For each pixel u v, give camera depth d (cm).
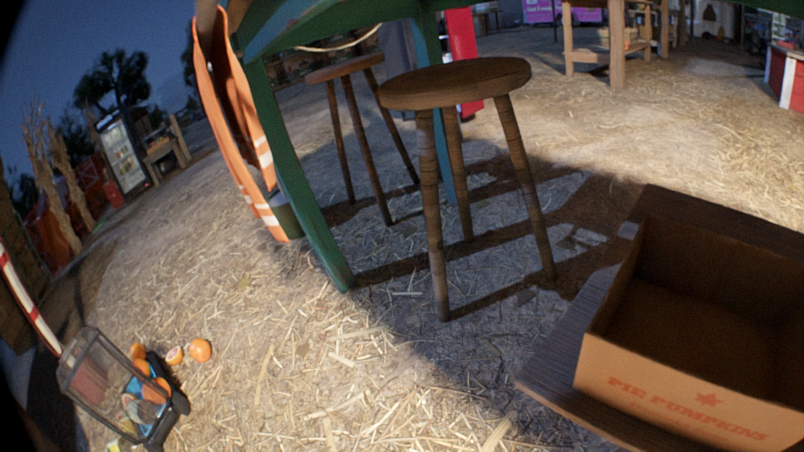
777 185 101.0
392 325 76.7
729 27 738.2
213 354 68.2
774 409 15.0
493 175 135.5
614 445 45.4
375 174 105.3
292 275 97.0
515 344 68.4
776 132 146.2
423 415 56.0
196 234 134.1
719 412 19.5
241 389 59.4
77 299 87.4
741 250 30.9
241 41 42.8
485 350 68.1
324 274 95.9
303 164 187.6
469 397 58.8
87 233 220.6
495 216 110.6
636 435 26.6
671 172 119.9
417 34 83.9
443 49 183.3
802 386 18.0
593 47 288.7
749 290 32.1
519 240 98.4
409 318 78.2
